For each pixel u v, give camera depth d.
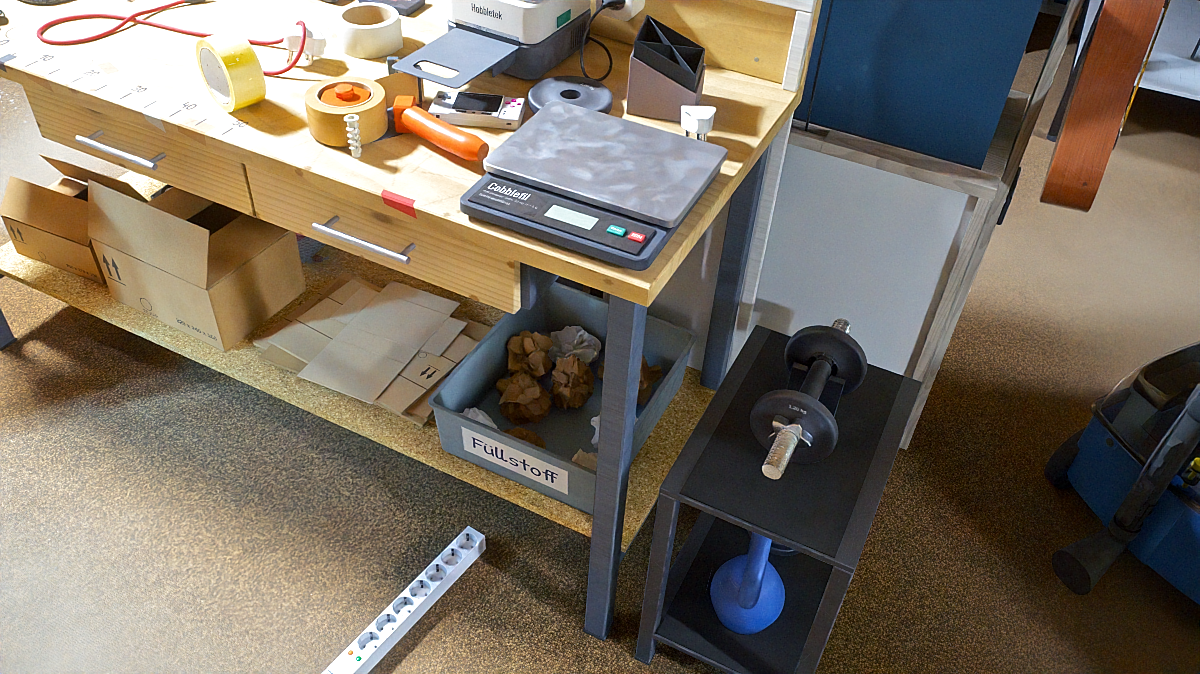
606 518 1.489
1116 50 1.393
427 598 1.716
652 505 1.702
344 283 2.068
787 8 1.440
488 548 1.848
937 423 2.159
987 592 1.828
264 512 1.886
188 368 2.175
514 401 1.761
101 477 1.931
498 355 1.857
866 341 1.799
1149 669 1.722
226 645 1.670
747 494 1.372
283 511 1.890
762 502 1.362
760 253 1.711
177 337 1.947
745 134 1.392
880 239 1.659
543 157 1.237
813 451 1.363
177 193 2.043
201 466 1.965
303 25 1.447
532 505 1.672
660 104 1.397
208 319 1.875
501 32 1.440
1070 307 2.500
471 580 1.793
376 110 1.299
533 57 1.448
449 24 1.485
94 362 2.175
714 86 1.500
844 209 1.657
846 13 1.493
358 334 1.932
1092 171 1.464
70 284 2.055
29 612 1.699
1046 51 3.688
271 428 2.052
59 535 1.823
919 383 1.566
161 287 1.893
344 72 1.475
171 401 2.097
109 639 1.668
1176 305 2.528
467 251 1.255
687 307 1.955
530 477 1.669
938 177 1.532
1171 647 1.758
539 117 1.315
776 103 1.467
